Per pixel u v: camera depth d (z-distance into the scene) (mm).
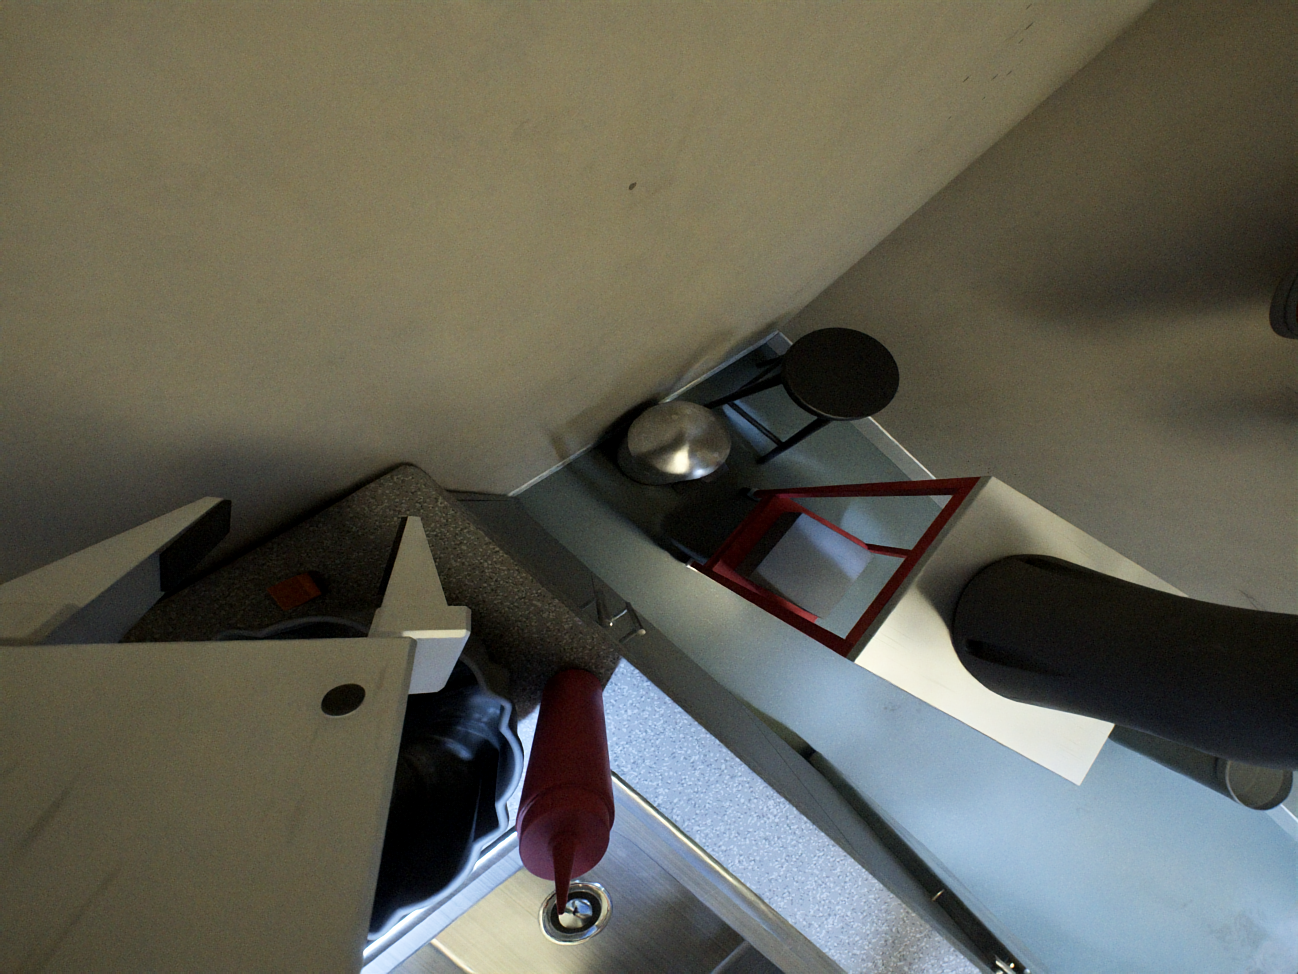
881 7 201
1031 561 529
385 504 370
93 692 60
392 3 98
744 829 387
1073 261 691
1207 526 878
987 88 396
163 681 65
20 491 166
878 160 403
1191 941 1441
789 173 312
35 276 106
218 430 202
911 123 364
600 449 1310
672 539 1314
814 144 292
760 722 1095
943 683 507
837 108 265
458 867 270
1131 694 376
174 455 200
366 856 54
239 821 53
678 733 387
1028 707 521
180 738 59
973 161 680
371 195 138
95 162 94
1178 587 1047
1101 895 1408
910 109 335
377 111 117
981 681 506
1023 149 629
